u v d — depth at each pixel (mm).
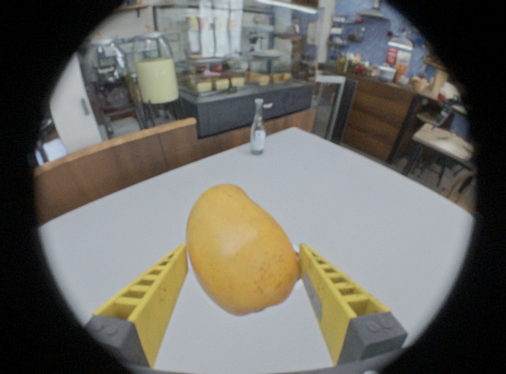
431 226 551
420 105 2211
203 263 115
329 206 616
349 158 863
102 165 682
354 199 646
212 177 720
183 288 403
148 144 766
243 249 113
